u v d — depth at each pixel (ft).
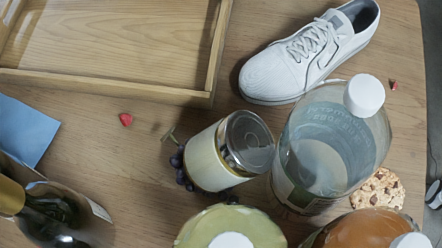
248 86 1.960
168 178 1.927
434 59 5.042
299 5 2.349
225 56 2.201
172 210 1.863
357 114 0.970
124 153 1.980
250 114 1.628
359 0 2.069
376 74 2.151
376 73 2.154
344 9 2.104
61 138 2.015
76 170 1.944
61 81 2.015
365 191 1.829
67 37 2.248
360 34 2.003
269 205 1.868
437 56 5.064
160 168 1.947
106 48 2.204
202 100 1.968
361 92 0.945
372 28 2.029
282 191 1.510
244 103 2.083
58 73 2.145
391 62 2.184
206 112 2.065
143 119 2.054
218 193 1.831
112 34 2.244
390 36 2.261
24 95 2.126
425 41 5.166
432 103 4.763
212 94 2.017
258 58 2.016
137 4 2.332
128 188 1.907
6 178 1.007
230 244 0.806
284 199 1.554
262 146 1.608
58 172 1.939
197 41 2.209
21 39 2.259
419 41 2.250
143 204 1.875
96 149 1.989
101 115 2.066
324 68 1.977
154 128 2.033
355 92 0.945
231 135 1.507
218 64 2.090
